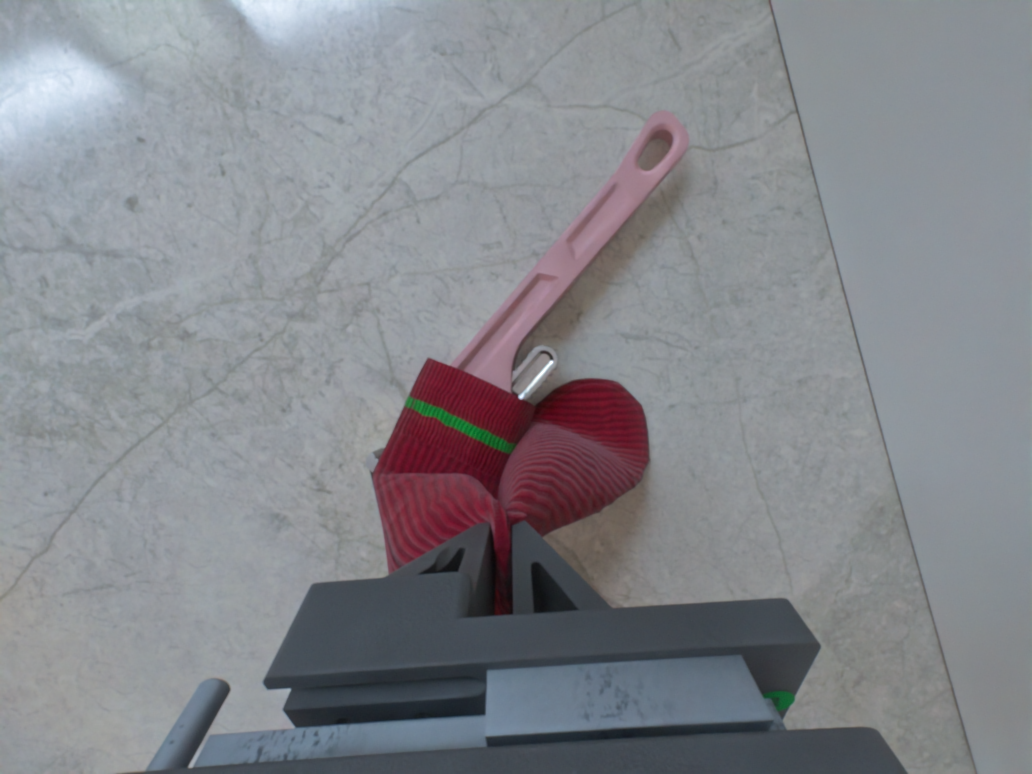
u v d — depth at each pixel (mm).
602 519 242
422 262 225
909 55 162
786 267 227
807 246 226
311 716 65
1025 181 143
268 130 216
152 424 233
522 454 164
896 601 250
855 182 200
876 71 175
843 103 193
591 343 231
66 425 233
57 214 220
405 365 231
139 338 228
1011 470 179
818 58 197
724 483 241
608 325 230
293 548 242
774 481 241
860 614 251
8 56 211
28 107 214
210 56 212
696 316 230
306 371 231
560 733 52
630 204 206
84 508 238
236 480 237
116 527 240
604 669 58
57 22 210
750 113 218
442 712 65
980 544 204
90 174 218
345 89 215
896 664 255
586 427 230
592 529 243
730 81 216
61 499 238
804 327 231
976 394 181
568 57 214
